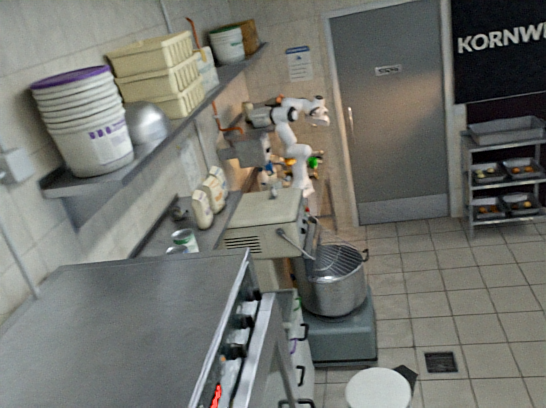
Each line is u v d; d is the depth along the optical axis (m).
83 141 1.557
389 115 4.361
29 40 1.639
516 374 2.921
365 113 4.385
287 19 4.113
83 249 1.795
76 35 1.909
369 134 4.470
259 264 2.951
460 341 3.252
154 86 2.095
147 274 1.421
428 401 2.877
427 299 3.706
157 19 2.679
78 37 1.921
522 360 3.006
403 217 4.807
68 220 1.730
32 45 1.651
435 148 4.437
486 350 3.136
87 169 1.608
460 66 4.057
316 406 3.012
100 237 1.910
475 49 3.979
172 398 0.957
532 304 3.427
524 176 3.959
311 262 3.344
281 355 1.507
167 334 1.144
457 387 2.925
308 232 3.139
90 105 1.523
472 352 3.145
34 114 1.621
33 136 1.604
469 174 3.990
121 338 1.167
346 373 3.203
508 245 4.119
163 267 1.439
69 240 1.723
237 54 3.385
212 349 1.072
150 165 2.396
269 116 3.496
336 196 4.811
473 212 4.337
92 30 2.025
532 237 4.152
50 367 1.122
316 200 3.598
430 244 4.375
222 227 2.214
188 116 2.157
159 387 0.991
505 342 3.167
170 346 1.102
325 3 4.010
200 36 3.347
